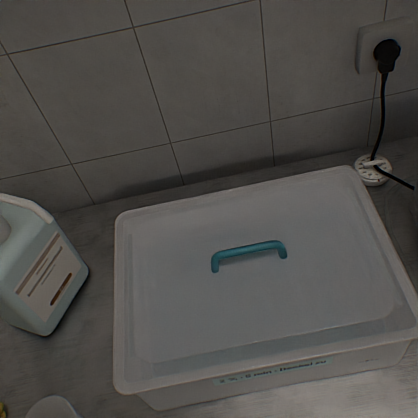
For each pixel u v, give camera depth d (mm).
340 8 755
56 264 768
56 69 768
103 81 796
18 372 774
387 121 954
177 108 858
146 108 849
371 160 897
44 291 754
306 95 876
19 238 695
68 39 733
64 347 788
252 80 834
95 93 812
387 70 807
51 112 829
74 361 770
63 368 765
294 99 879
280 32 771
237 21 747
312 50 805
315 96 881
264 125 917
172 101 845
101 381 741
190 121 885
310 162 960
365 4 756
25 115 827
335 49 810
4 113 819
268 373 629
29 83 781
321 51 809
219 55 788
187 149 938
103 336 789
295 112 903
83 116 844
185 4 715
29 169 923
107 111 843
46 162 915
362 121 945
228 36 764
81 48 746
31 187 960
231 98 857
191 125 892
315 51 807
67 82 789
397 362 671
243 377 627
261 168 1008
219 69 808
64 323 817
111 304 825
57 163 920
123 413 705
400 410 648
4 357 796
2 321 841
